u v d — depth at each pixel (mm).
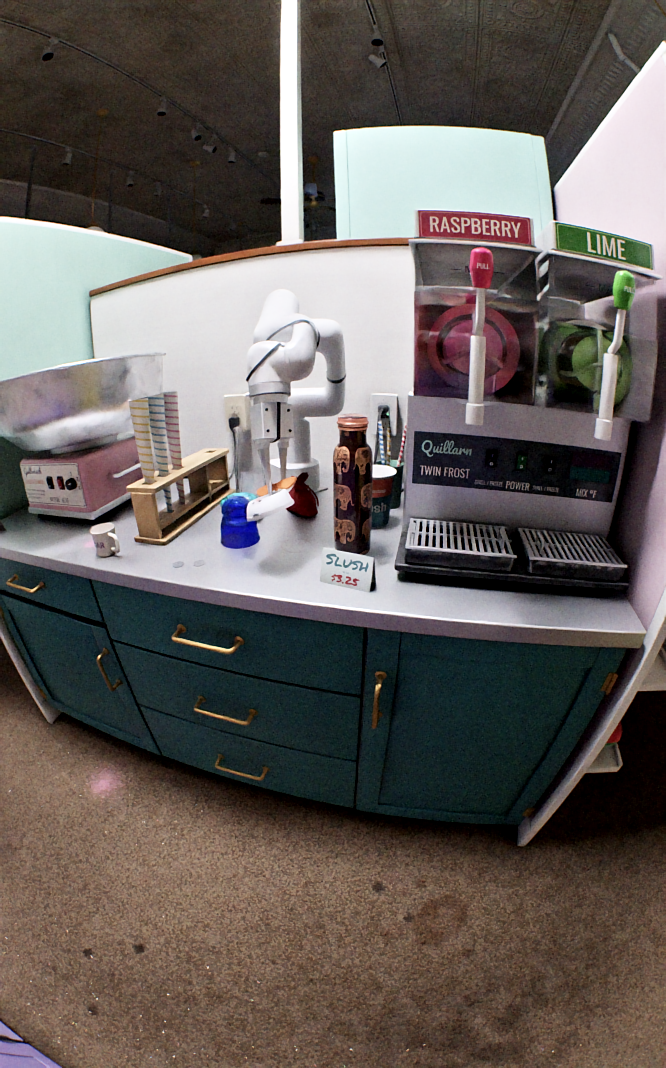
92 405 804
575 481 658
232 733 900
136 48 1114
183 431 1341
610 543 710
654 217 381
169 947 579
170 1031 346
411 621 602
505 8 696
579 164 589
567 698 616
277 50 1469
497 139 771
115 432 937
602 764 685
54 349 1129
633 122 296
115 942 556
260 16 1028
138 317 1197
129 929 603
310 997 486
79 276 1138
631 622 531
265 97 2168
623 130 340
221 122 2533
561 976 421
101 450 941
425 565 668
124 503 1091
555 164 2799
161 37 1067
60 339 1144
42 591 880
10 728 1162
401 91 2055
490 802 797
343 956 594
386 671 677
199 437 1335
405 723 733
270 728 839
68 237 1019
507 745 698
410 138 844
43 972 391
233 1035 367
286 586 683
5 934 449
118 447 997
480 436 677
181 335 1193
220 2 813
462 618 585
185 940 607
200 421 1309
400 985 505
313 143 3172
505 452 676
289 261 1017
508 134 750
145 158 2981
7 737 1119
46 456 926
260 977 534
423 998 462
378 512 866
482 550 638
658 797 824
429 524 753
